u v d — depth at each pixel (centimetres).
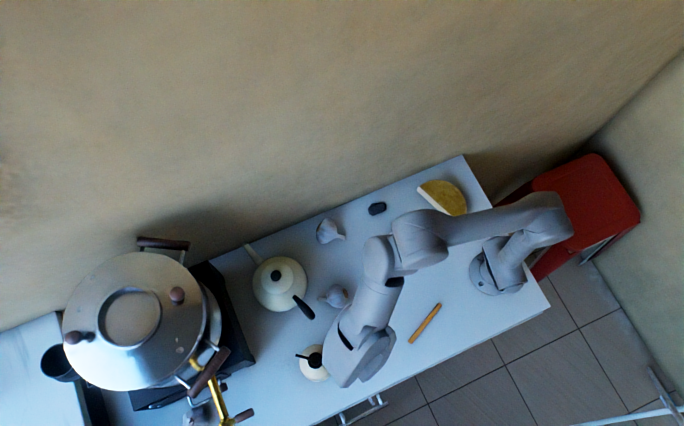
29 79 51.2
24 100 53.4
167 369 79.6
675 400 195.1
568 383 195.7
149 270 84.1
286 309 114.4
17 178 64.1
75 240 84.8
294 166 95.5
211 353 94.7
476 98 104.3
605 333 202.4
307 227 125.6
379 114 91.4
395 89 85.7
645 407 193.8
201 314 82.7
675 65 139.6
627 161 170.2
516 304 120.8
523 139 146.0
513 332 201.5
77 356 79.7
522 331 201.7
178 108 65.2
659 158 157.1
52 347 86.3
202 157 78.4
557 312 204.6
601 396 194.6
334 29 64.5
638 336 202.5
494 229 71.1
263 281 110.8
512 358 198.2
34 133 58.3
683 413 193.7
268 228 120.0
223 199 95.1
